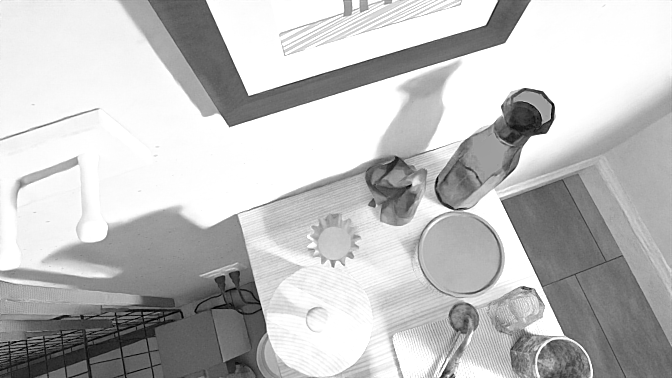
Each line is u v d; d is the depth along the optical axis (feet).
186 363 3.641
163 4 0.729
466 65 1.511
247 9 0.845
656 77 2.521
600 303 4.877
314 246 2.139
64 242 1.818
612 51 1.859
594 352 4.696
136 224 1.911
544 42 1.543
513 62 1.621
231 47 0.938
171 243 2.390
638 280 4.923
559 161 4.319
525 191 5.311
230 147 1.501
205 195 1.861
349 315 1.460
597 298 4.898
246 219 2.240
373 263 2.145
